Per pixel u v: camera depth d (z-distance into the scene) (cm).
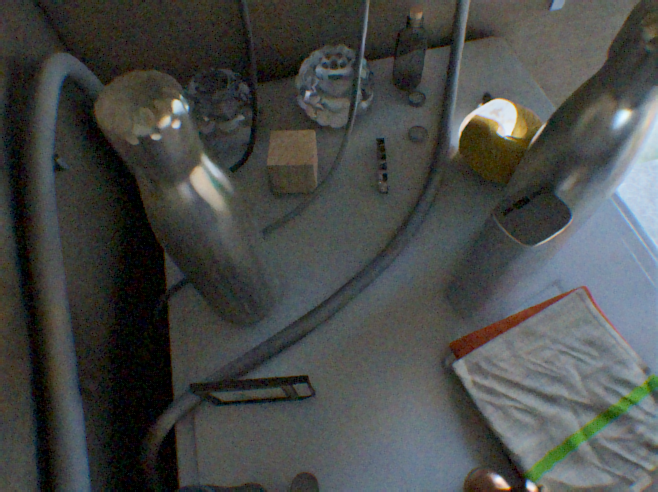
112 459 38.9
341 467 34.7
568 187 29.6
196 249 26.8
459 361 37.2
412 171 49.6
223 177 25.4
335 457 35.1
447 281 42.6
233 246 28.1
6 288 30.4
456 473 34.2
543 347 37.7
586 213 31.9
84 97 52.2
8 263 31.2
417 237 45.2
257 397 36.2
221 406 37.4
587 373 36.4
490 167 45.1
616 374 36.3
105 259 47.2
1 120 34.5
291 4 52.1
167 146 20.5
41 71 36.0
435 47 63.1
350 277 43.2
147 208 25.1
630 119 25.0
